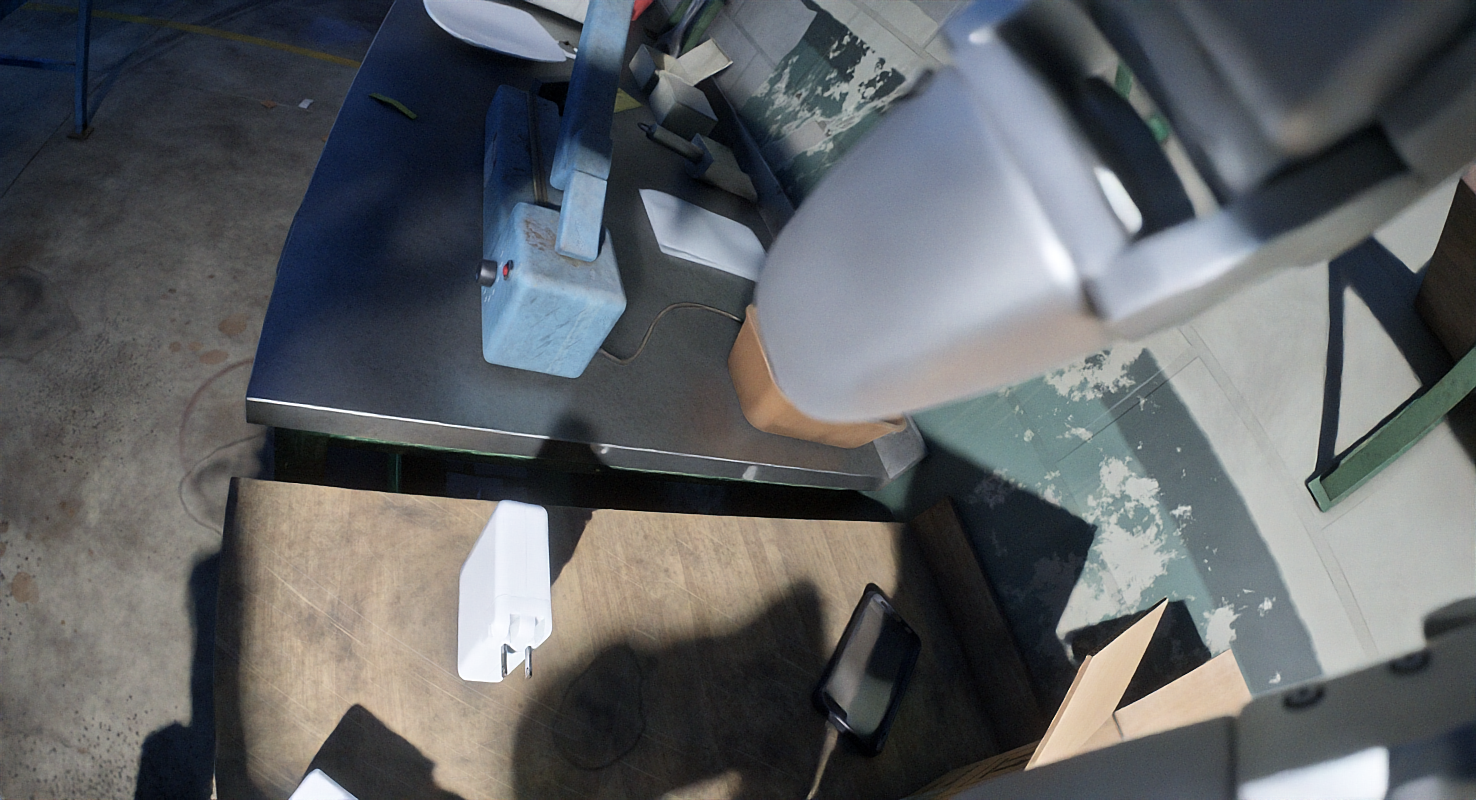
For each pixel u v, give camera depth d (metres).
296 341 0.374
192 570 0.828
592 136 0.445
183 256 1.108
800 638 0.500
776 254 0.054
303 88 1.692
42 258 0.826
